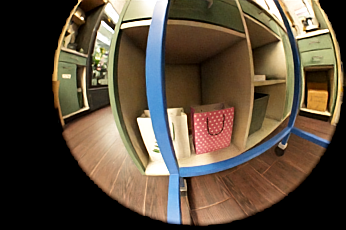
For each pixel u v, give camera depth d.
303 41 0.361
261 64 0.585
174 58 0.540
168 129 0.131
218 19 0.213
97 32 0.604
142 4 0.144
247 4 0.263
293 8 0.464
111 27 0.925
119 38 0.147
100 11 0.476
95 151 0.158
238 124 0.313
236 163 0.153
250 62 0.254
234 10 0.234
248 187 0.123
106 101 0.992
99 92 0.824
